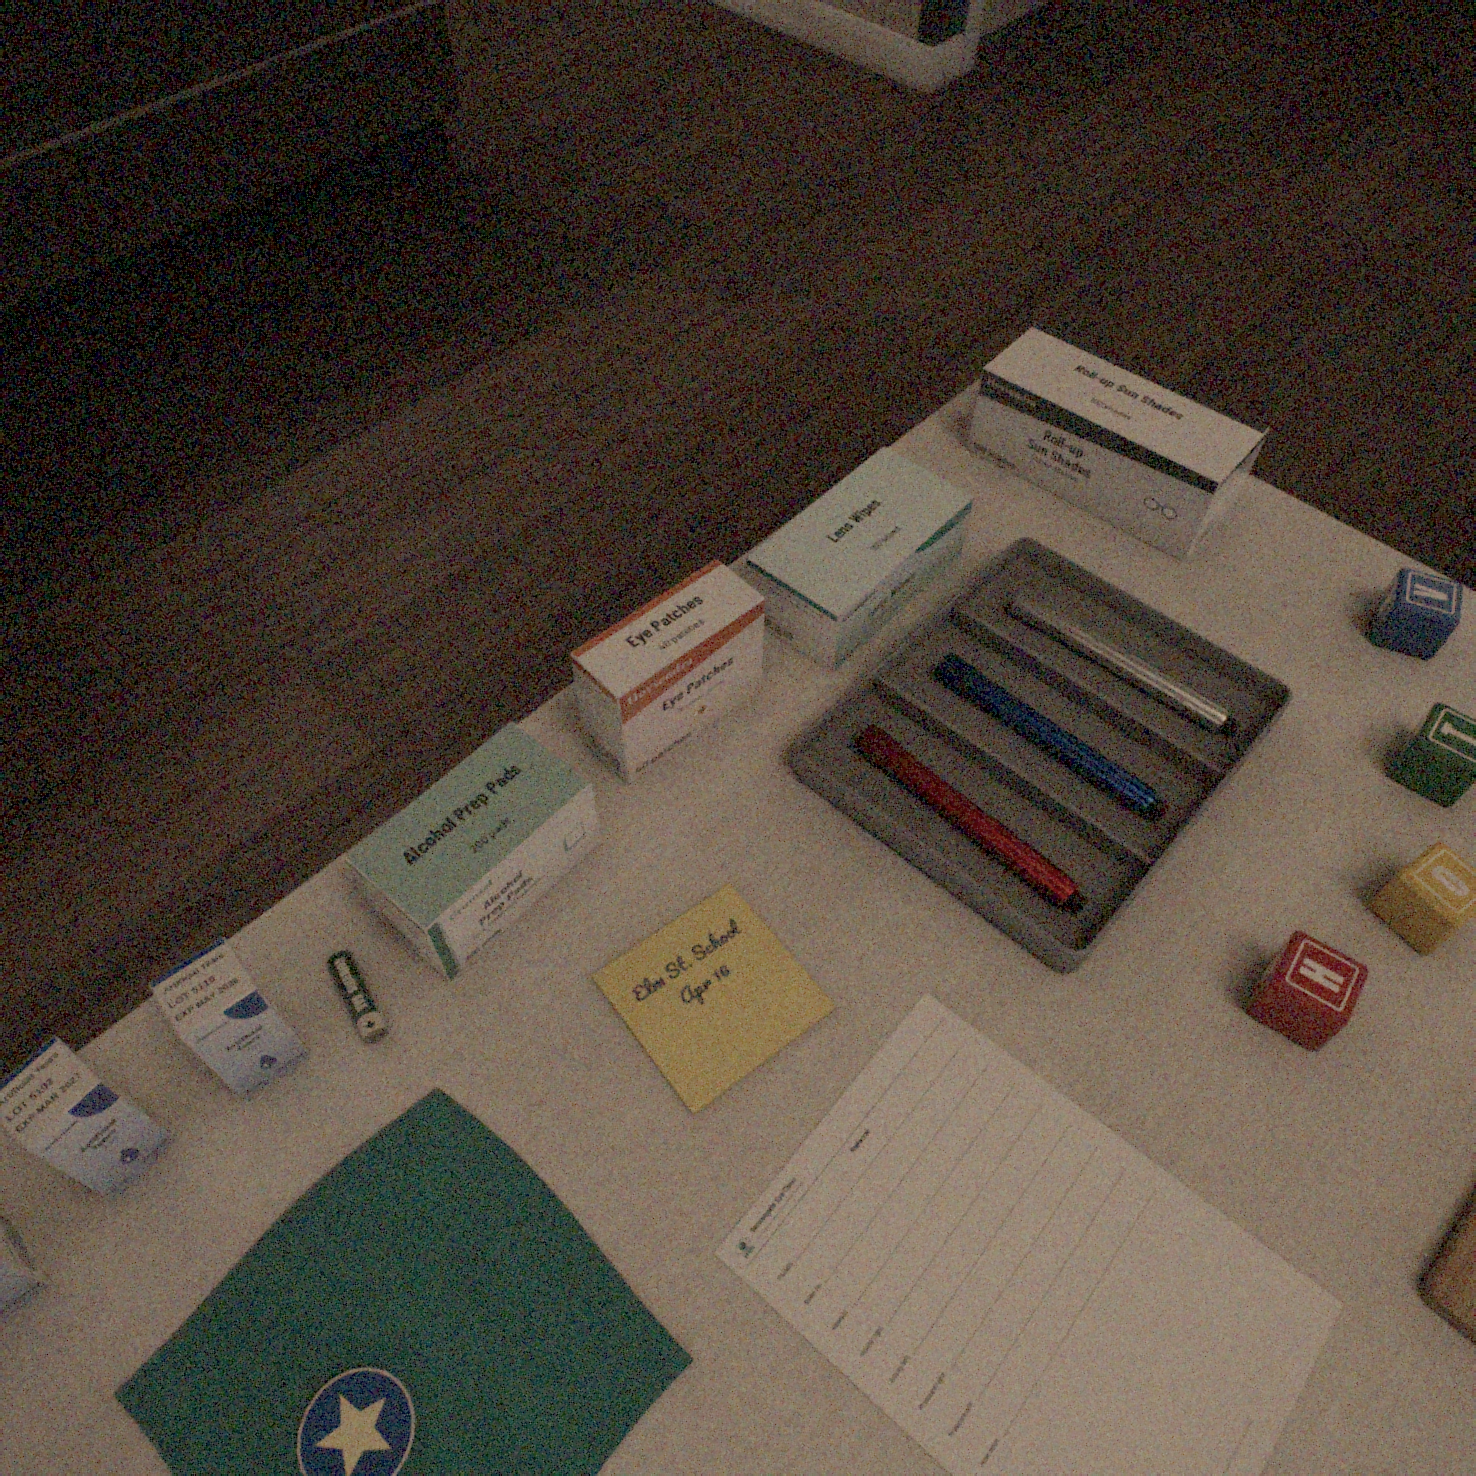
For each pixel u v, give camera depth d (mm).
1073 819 538
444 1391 408
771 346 2025
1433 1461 398
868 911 522
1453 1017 494
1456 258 2208
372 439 1869
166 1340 417
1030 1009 495
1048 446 668
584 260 2180
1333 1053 484
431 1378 410
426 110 2261
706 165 2391
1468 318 2091
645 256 2190
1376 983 503
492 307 2088
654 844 542
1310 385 1972
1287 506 684
